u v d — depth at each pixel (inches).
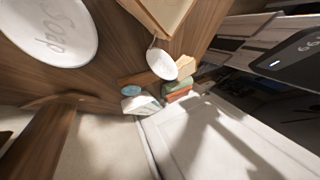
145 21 2.93
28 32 2.06
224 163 14.71
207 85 77.23
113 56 4.27
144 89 9.20
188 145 17.44
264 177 12.94
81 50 2.88
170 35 3.26
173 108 24.73
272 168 13.50
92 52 3.09
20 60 2.91
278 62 7.45
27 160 2.74
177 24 2.99
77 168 5.51
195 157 15.87
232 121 19.72
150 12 2.34
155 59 4.81
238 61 14.16
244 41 12.38
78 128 7.16
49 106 4.51
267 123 77.90
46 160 3.09
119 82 5.47
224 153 15.70
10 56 2.73
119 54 4.31
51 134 3.65
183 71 6.73
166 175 14.58
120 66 5.01
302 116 65.23
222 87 159.81
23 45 2.17
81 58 3.07
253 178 13.02
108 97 7.45
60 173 4.72
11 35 1.98
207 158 15.52
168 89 9.94
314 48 5.85
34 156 2.90
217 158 15.32
